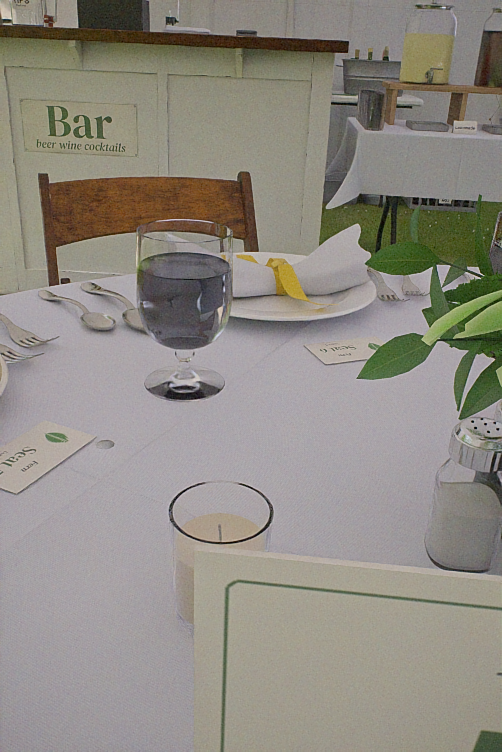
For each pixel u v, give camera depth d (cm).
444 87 284.7
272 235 283.7
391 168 269.2
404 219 479.1
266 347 69.6
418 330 75.7
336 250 84.0
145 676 32.9
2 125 269.5
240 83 259.7
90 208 143.2
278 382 62.4
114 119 267.5
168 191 148.9
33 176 278.7
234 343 70.2
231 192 151.3
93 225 143.2
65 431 52.7
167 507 44.9
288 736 9.8
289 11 517.6
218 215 150.8
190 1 524.3
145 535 42.3
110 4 249.6
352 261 80.3
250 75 257.1
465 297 32.3
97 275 293.8
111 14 251.0
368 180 272.5
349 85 492.5
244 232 151.3
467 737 9.4
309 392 60.9
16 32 245.9
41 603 36.8
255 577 8.6
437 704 9.2
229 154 270.9
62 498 45.3
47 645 34.3
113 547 41.1
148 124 267.7
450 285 91.0
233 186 151.4
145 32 243.6
